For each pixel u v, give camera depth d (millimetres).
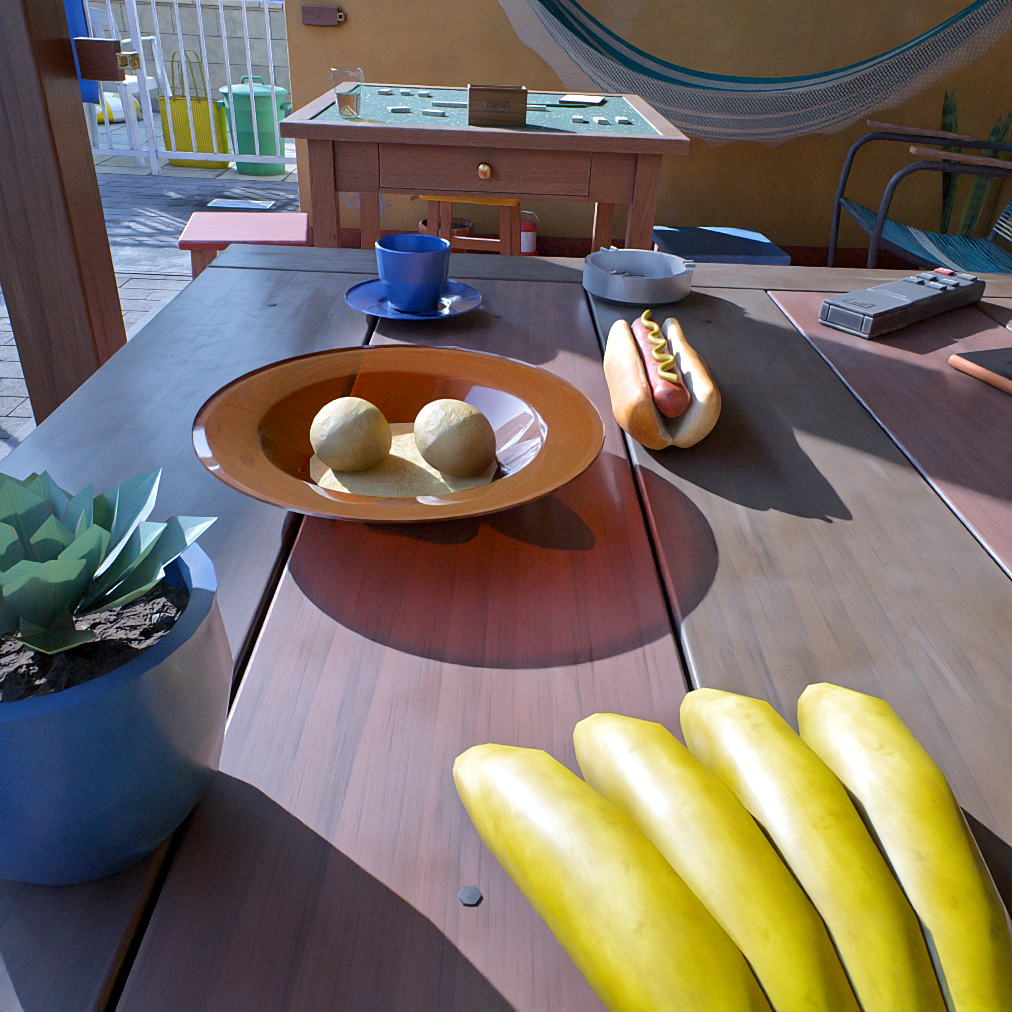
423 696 352
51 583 227
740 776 267
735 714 291
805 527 475
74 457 511
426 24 3387
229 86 4750
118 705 233
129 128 4858
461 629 390
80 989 247
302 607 399
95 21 4736
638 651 381
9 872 251
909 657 384
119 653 262
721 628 397
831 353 711
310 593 408
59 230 1447
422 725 338
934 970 219
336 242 1923
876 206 3714
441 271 725
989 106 3524
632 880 227
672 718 347
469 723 340
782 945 216
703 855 236
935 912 226
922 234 2719
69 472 495
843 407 617
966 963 218
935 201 3704
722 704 298
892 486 519
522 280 857
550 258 926
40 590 228
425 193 1885
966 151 3607
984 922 224
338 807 304
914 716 353
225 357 652
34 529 268
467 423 477
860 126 3560
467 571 428
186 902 271
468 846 292
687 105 2884
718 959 212
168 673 244
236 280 816
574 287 842
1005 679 375
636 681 365
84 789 235
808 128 2949
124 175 4930
